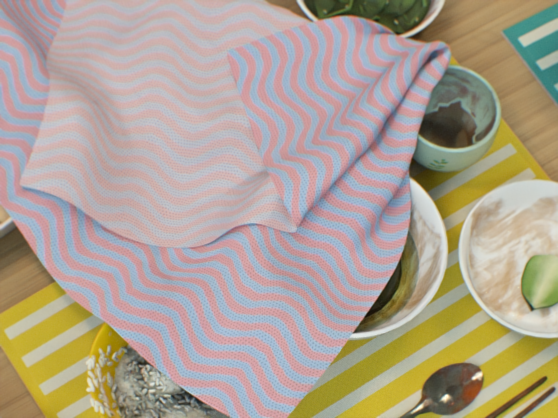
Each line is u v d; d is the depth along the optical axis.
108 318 1.001
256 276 1.010
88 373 0.986
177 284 1.013
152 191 1.065
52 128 1.025
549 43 1.156
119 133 1.061
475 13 1.164
